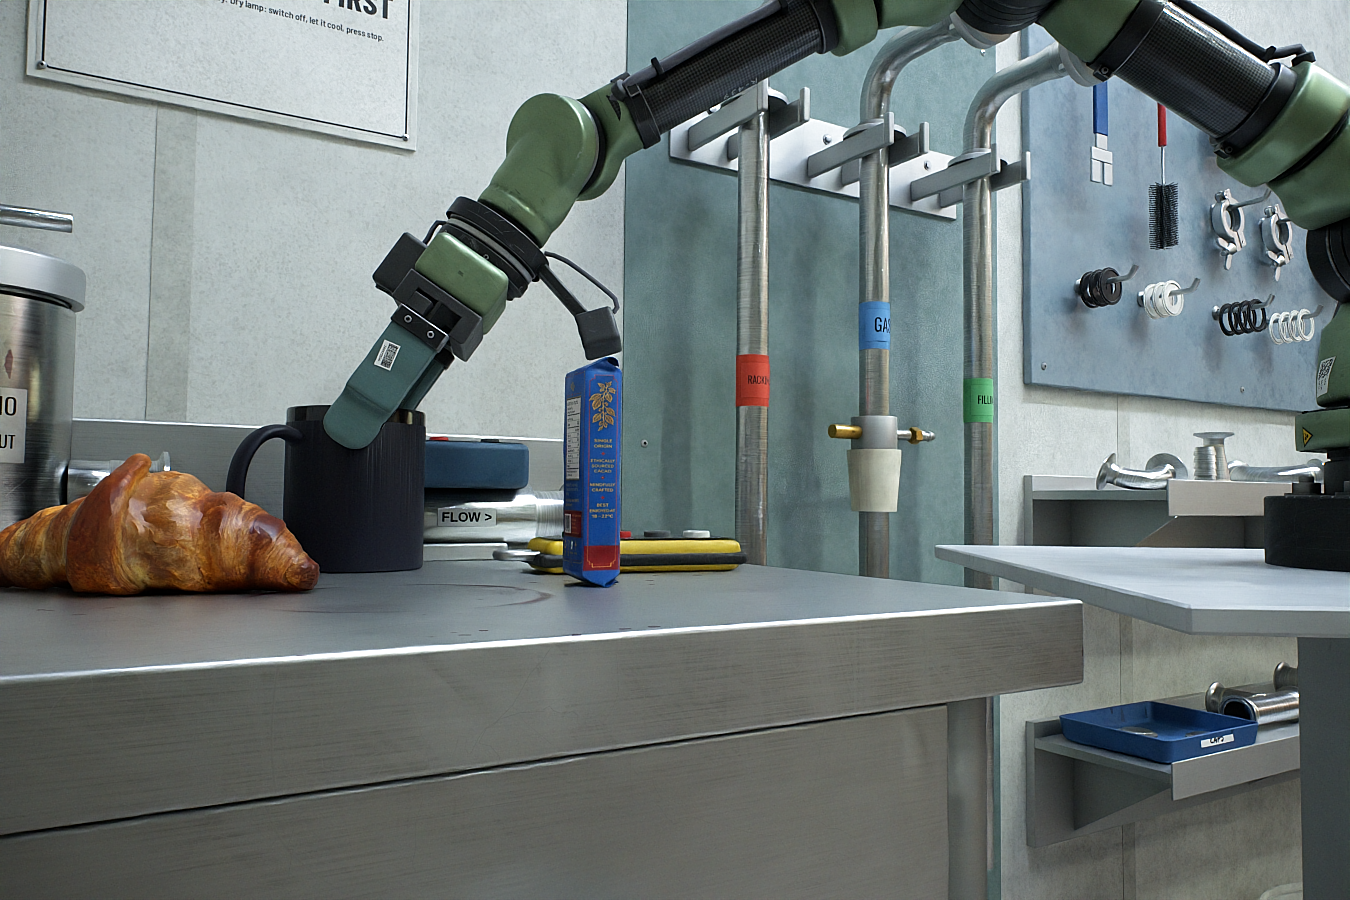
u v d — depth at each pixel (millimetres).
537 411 938
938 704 406
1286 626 382
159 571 419
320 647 285
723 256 1055
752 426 949
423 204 887
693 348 1031
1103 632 1371
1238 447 1566
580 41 977
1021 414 1299
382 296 865
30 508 537
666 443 1009
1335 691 629
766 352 960
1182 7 619
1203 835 1476
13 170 726
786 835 362
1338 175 604
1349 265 636
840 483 1129
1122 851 1374
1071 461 1349
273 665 266
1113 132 1403
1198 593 434
